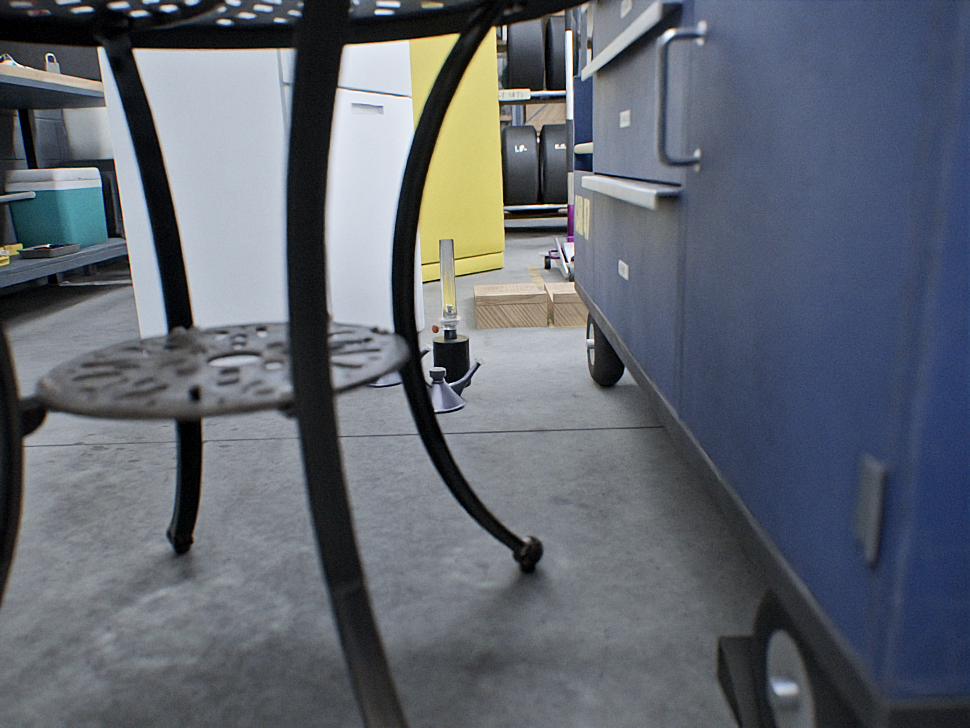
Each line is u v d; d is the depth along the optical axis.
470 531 1.149
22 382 2.069
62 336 2.633
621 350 1.282
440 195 3.455
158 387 0.660
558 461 1.399
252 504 1.269
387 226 2.210
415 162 0.813
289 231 0.543
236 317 2.024
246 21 0.973
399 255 0.827
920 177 0.382
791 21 0.532
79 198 3.373
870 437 0.439
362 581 0.608
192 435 0.954
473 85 3.510
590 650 0.864
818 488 0.512
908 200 0.391
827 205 0.485
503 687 0.809
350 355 0.740
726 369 0.707
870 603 0.445
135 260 2.096
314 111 0.500
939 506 0.403
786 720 0.654
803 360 0.530
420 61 3.274
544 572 1.029
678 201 0.865
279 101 1.823
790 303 0.550
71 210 3.307
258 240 1.941
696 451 0.822
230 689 0.822
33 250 2.999
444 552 1.091
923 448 0.395
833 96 0.472
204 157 1.936
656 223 0.983
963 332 0.379
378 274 2.176
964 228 0.367
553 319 2.500
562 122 7.311
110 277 4.057
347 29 0.474
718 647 0.798
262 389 0.637
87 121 3.954
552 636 0.891
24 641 0.920
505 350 2.215
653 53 0.968
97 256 3.313
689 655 0.849
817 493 0.514
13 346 2.508
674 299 0.899
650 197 0.890
